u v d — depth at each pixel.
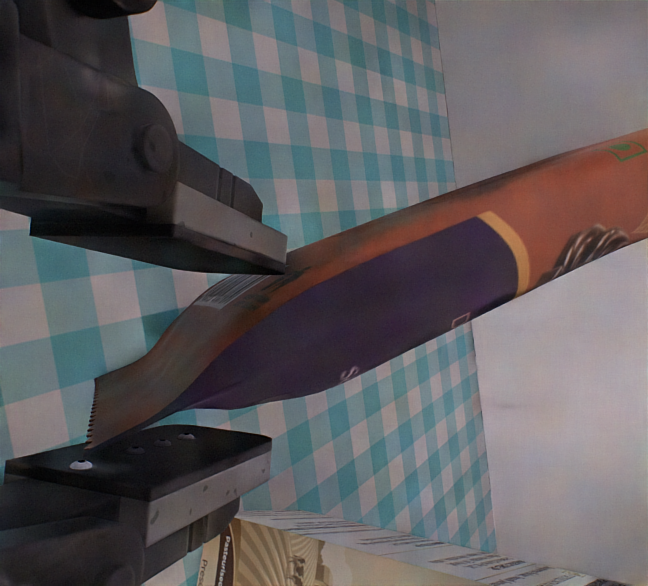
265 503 0.296
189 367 0.086
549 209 0.109
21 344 0.200
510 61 0.479
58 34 0.052
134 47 0.245
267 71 0.316
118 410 0.091
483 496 0.538
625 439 0.472
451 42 0.506
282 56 0.328
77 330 0.217
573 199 0.112
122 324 0.233
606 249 0.118
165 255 0.083
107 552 0.055
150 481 0.065
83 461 0.069
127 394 0.103
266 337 0.086
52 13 0.052
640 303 0.450
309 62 0.349
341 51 0.380
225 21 0.292
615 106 0.438
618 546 0.489
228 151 0.288
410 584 0.197
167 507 0.066
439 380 0.474
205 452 0.082
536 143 0.477
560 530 0.518
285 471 0.310
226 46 0.291
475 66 0.497
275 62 0.323
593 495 0.495
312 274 0.094
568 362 0.490
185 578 0.252
